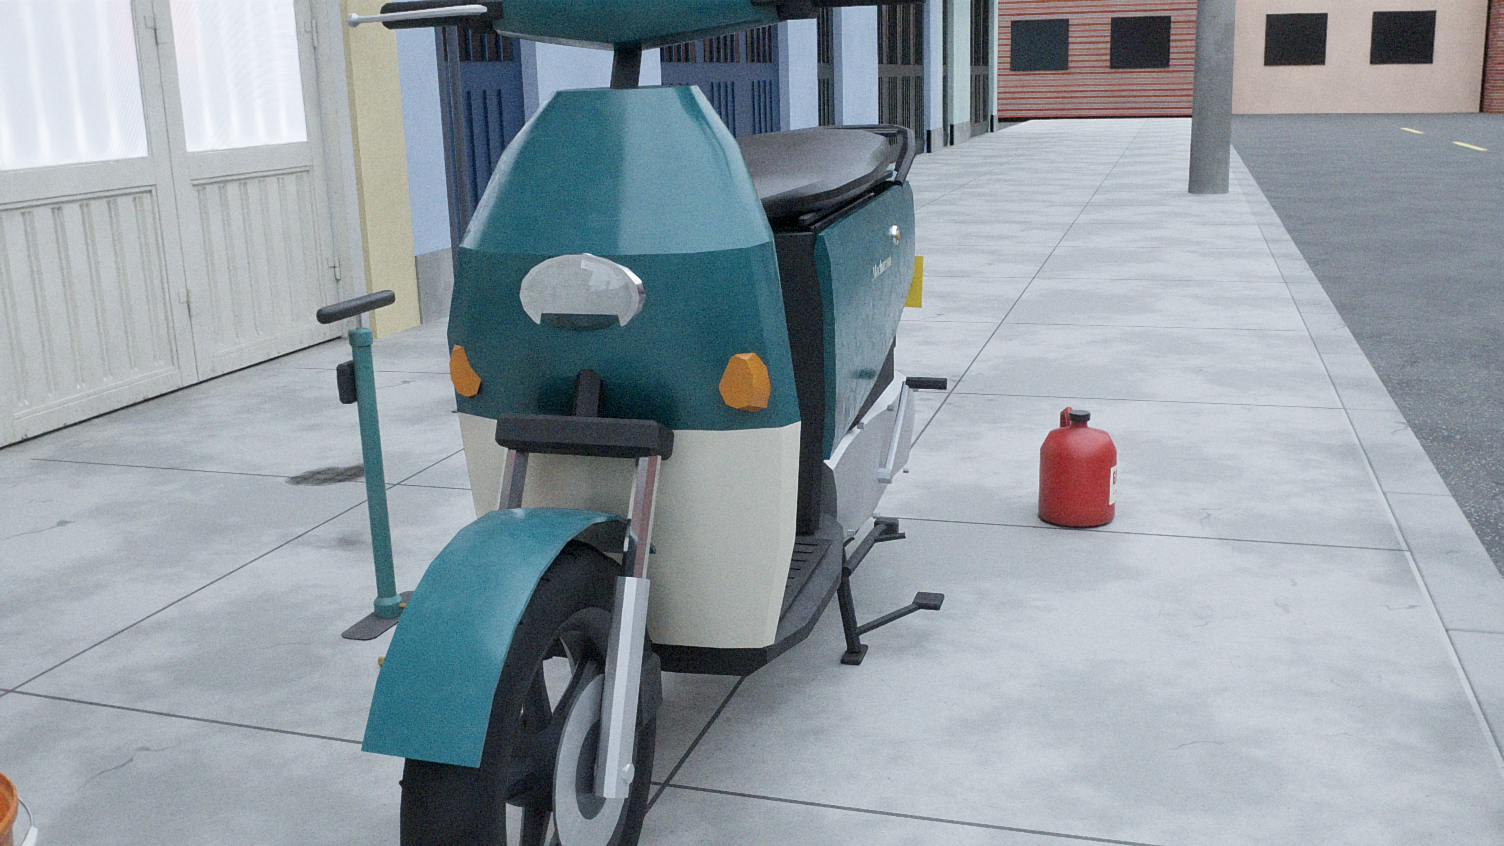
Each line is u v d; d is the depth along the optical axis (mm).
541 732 1389
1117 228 8131
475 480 1637
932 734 1956
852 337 1951
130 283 4184
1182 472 3183
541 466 1577
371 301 2333
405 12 1576
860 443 2141
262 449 3647
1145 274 6274
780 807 1772
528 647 1270
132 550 2855
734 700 2084
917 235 8046
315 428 3859
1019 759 1875
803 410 1883
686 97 1492
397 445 3645
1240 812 1717
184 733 2020
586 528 1501
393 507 3102
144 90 4173
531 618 1286
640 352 1448
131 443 3755
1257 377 4131
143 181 4190
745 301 1446
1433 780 1772
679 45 8377
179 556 2810
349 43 4948
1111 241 7518
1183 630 2287
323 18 4949
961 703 2050
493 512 1399
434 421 3896
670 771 1874
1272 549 2655
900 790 1804
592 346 1458
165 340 4347
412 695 1195
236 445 3697
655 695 1464
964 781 1822
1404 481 3058
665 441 1454
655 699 1465
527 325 1480
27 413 3803
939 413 3809
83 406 3999
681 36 1507
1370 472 3134
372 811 1788
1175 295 5670
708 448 1507
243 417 4019
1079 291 5840
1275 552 2638
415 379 4472
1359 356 4388
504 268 1483
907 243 2319
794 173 1892
